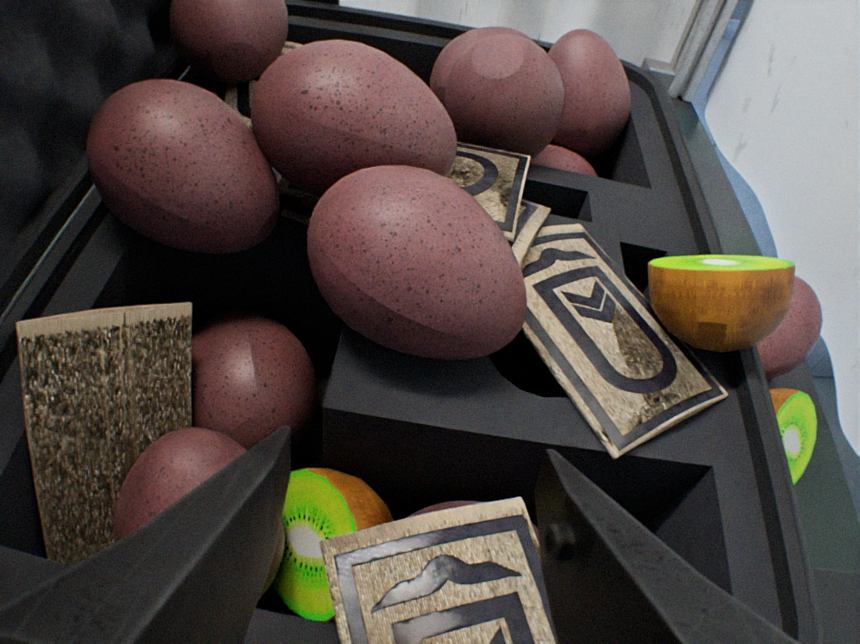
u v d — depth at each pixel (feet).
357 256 0.562
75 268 0.697
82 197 0.736
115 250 0.724
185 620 0.202
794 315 1.047
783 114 1.486
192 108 0.627
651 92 1.185
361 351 0.678
